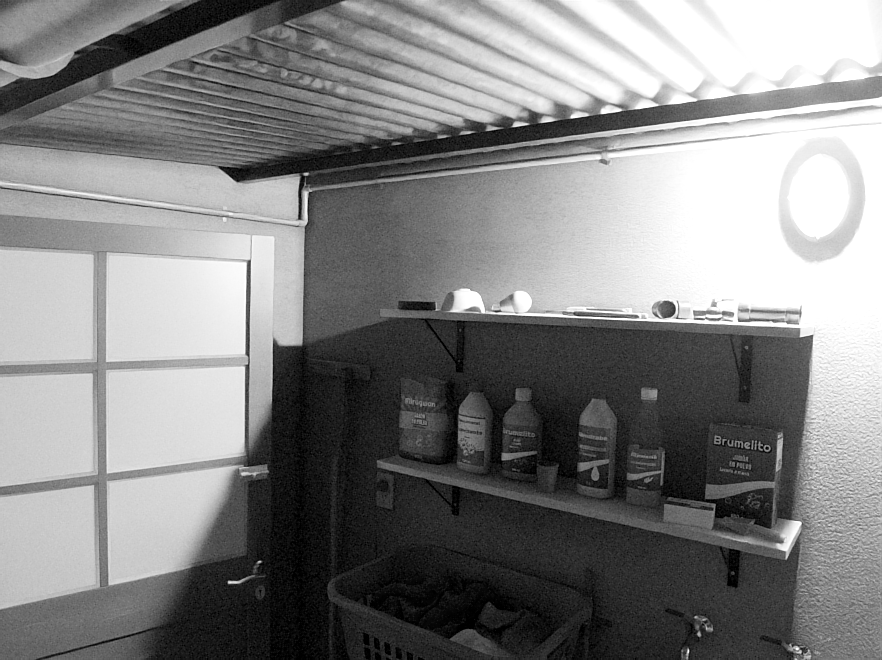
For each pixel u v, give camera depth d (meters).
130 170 1.874
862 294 1.376
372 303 2.226
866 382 1.375
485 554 1.973
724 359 1.551
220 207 2.126
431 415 1.899
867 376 1.374
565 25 0.906
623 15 0.872
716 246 1.557
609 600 1.737
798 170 1.423
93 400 1.660
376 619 1.495
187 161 1.967
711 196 1.560
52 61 0.757
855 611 1.391
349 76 1.117
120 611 1.712
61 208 1.725
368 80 1.152
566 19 0.886
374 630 1.533
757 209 1.499
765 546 1.303
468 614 1.667
